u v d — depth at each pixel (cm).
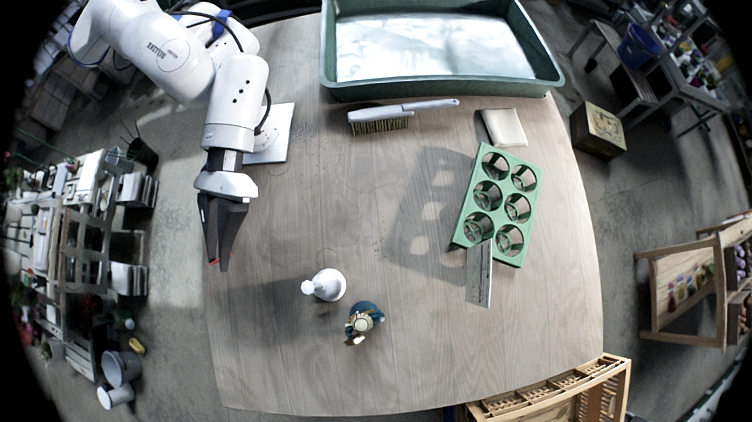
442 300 60.6
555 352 56.9
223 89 27.4
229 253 32.0
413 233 64.0
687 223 139.4
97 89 157.7
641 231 138.7
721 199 144.9
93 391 107.8
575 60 170.9
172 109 161.1
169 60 20.2
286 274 62.0
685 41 91.0
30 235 62.7
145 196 134.4
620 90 159.8
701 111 172.1
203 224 32.8
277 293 61.0
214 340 57.9
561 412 69.7
